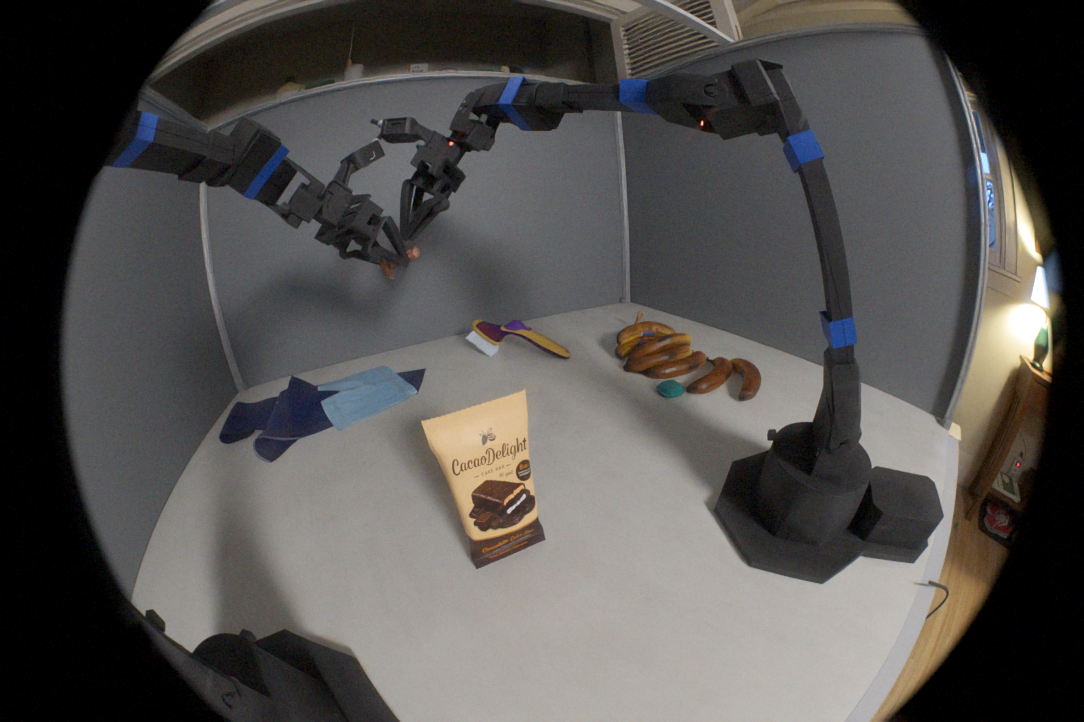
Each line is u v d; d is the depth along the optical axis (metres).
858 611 0.139
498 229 0.930
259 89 0.859
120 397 0.176
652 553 0.276
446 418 0.214
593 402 0.561
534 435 0.483
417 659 0.172
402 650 0.178
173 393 0.351
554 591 0.246
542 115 0.309
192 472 0.330
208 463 0.366
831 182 0.459
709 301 0.884
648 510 0.330
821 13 0.604
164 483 0.251
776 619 0.174
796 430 0.297
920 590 0.111
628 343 0.737
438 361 0.784
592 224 1.064
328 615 0.192
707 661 0.159
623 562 0.271
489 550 0.258
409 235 0.380
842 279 0.190
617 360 0.720
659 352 0.639
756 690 0.118
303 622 0.175
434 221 0.837
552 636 0.203
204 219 0.474
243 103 0.839
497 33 1.399
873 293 0.449
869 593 0.149
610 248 1.126
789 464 0.253
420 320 0.910
